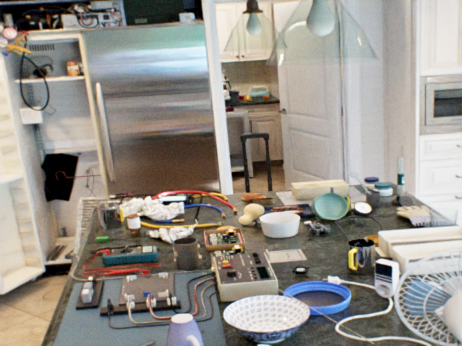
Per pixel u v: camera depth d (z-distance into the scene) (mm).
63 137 4307
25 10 3825
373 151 4790
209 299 1818
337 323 1641
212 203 2849
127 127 3825
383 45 4529
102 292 1920
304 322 1526
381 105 4680
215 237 2324
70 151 4331
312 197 2821
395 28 4256
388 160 4748
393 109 4485
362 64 4568
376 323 1629
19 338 3303
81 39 3697
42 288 3952
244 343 1565
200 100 3817
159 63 3723
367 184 2924
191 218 2639
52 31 3633
